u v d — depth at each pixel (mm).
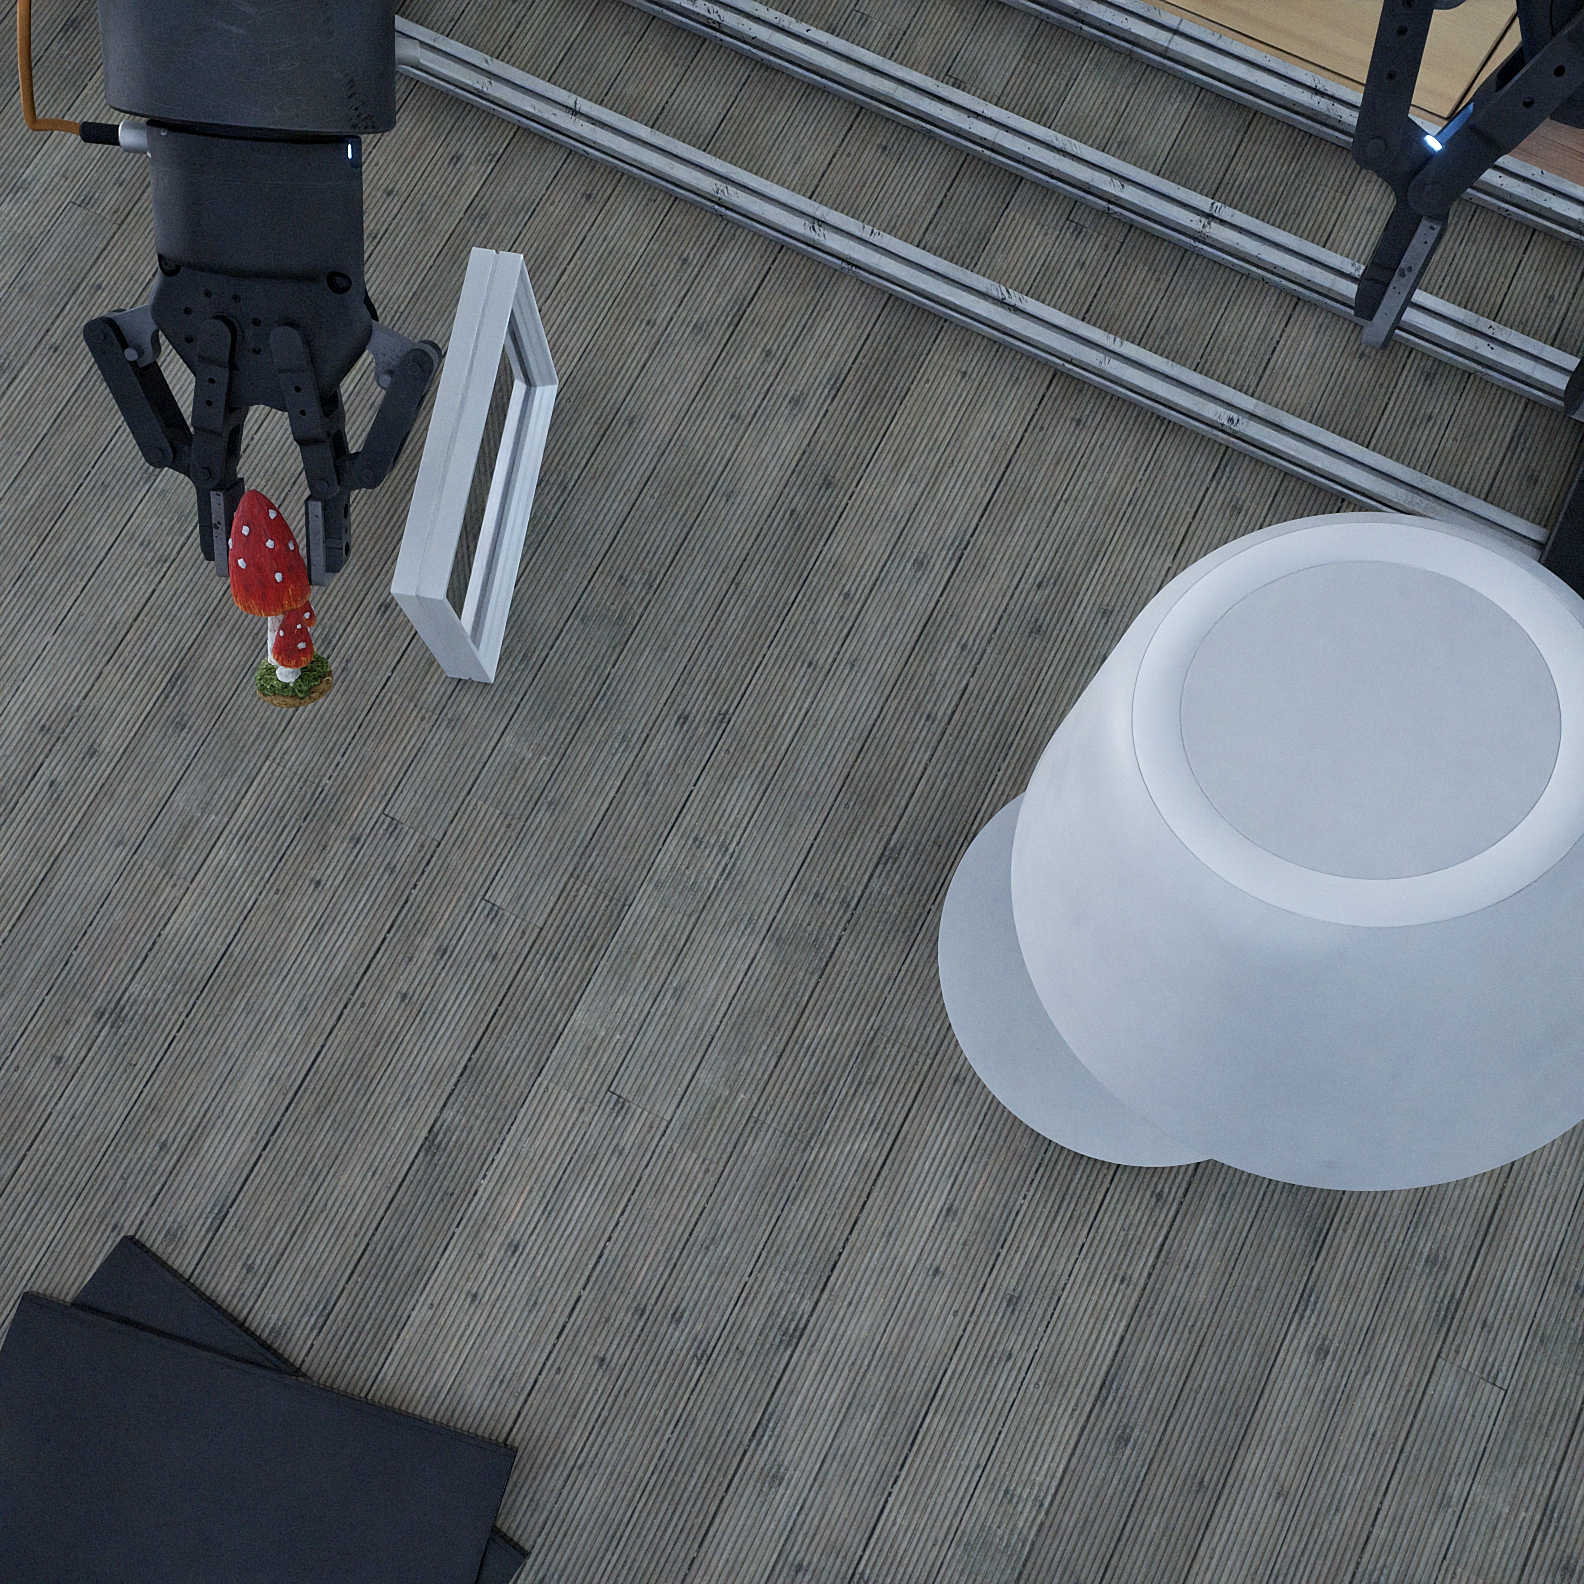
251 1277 698
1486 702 384
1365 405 800
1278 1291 696
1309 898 373
